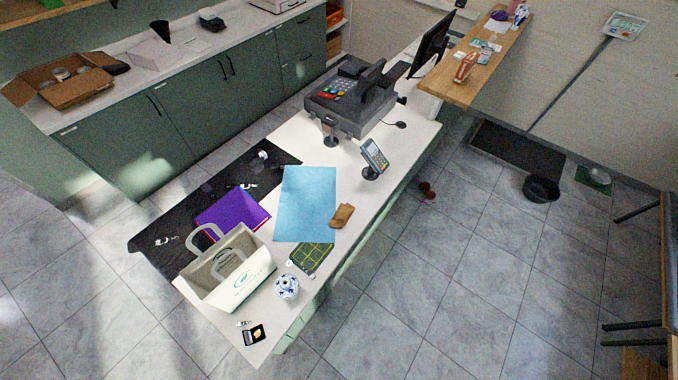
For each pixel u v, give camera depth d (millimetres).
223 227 1100
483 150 2659
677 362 1320
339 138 1451
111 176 1826
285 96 2906
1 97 1523
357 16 3116
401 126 1530
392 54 3170
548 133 2704
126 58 1818
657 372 1542
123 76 1700
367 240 2084
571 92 2360
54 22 1538
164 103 1860
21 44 1480
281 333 897
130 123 1746
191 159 2310
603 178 2570
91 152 1649
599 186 2538
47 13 1317
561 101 2451
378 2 2859
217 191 1210
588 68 2182
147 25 1911
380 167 1193
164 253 1033
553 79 2376
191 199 1179
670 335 1397
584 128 2484
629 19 1837
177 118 2000
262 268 901
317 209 1183
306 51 2799
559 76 2335
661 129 2161
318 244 1086
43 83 1452
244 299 937
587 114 2397
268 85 2604
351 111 1334
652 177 2418
